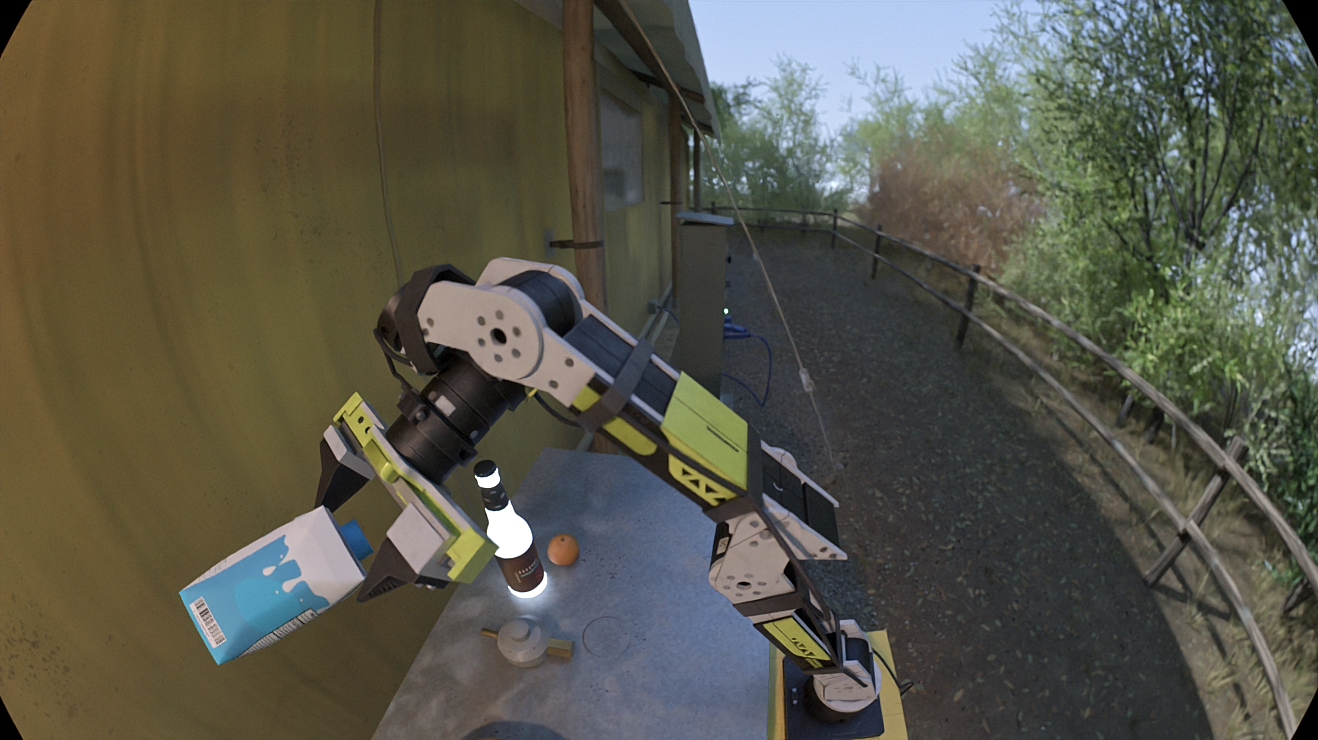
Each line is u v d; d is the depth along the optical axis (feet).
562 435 5.738
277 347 1.514
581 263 4.680
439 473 0.808
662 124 11.721
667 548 2.002
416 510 0.701
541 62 3.815
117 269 0.562
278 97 1.149
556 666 1.401
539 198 4.395
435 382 0.834
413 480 0.745
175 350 0.914
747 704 1.234
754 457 0.854
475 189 3.157
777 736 1.291
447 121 2.582
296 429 1.654
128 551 0.563
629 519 2.193
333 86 1.466
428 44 2.090
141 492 0.696
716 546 0.984
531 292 0.728
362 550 0.751
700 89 10.005
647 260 10.874
